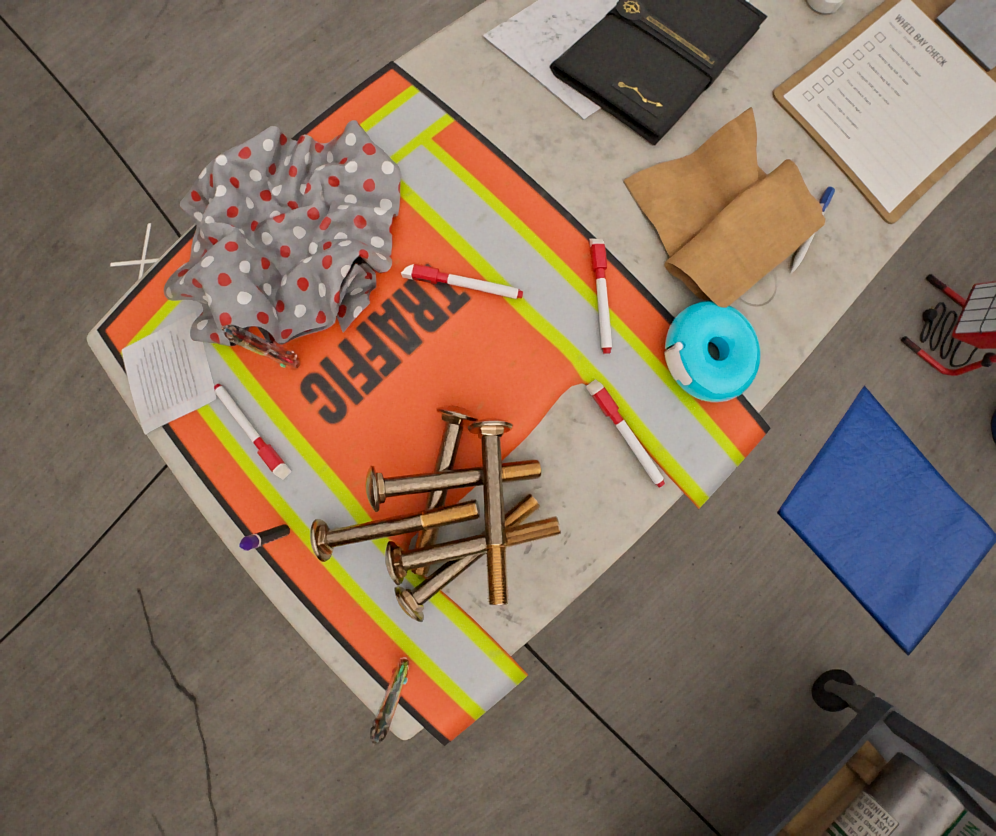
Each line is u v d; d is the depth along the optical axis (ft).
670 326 1.493
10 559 3.855
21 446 3.940
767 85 1.658
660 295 1.582
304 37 4.281
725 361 1.447
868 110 1.642
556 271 1.577
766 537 3.915
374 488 1.297
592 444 1.543
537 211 1.593
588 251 1.583
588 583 1.515
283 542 1.505
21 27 4.292
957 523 3.899
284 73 4.244
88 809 3.681
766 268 1.517
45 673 3.774
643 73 1.566
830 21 1.687
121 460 3.938
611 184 1.612
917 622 3.822
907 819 2.664
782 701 3.797
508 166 1.606
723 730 3.779
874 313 4.080
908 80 1.655
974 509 3.936
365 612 1.490
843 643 3.838
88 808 3.682
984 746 3.762
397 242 1.583
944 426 3.998
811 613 3.861
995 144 1.654
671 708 3.798
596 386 1.513
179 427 1.532
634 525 1.524
